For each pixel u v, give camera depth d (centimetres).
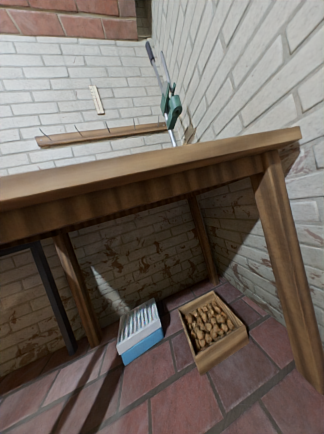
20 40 57.9
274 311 45.4
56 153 60.9
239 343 40.8
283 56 24.6
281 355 36.9
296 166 27.6
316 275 29.8
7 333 55.6
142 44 71.9
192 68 49.5
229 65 35.2
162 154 16.7
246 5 27.7
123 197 19.1
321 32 19.7
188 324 50.8
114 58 68.0
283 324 43.3
